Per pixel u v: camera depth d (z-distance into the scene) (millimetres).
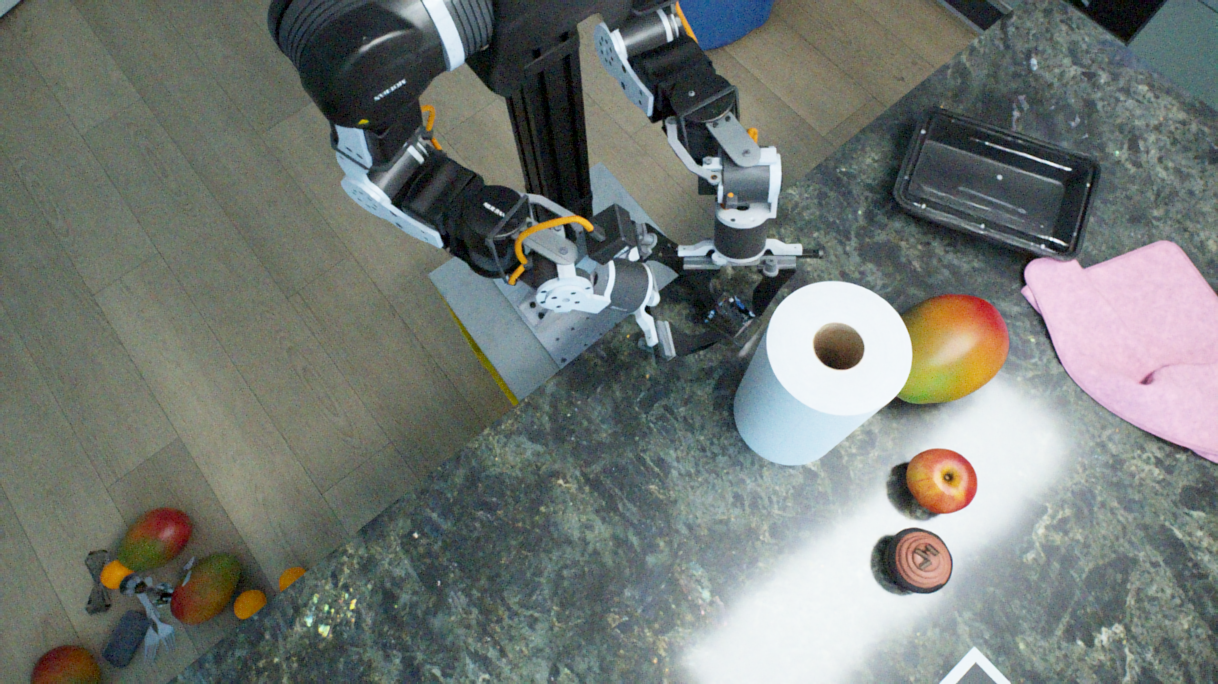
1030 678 780
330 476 1664
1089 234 951
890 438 873
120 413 1737
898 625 803
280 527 1630
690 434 885
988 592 811
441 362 1746
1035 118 1014
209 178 1950
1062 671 781
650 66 801
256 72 2063
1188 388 852
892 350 671
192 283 1846
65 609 1590
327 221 1889
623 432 889
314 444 1691
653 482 867
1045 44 1055
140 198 1938
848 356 719
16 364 1792
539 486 872
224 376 1758
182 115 2023
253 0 2153
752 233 798
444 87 2017
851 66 1982
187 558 1616
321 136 1980
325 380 1743
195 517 1646
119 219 1919
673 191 1876
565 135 832
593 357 923
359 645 820
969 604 807
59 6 2179
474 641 817
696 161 828
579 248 743
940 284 937
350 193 809
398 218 788
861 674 789
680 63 804
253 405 1730
